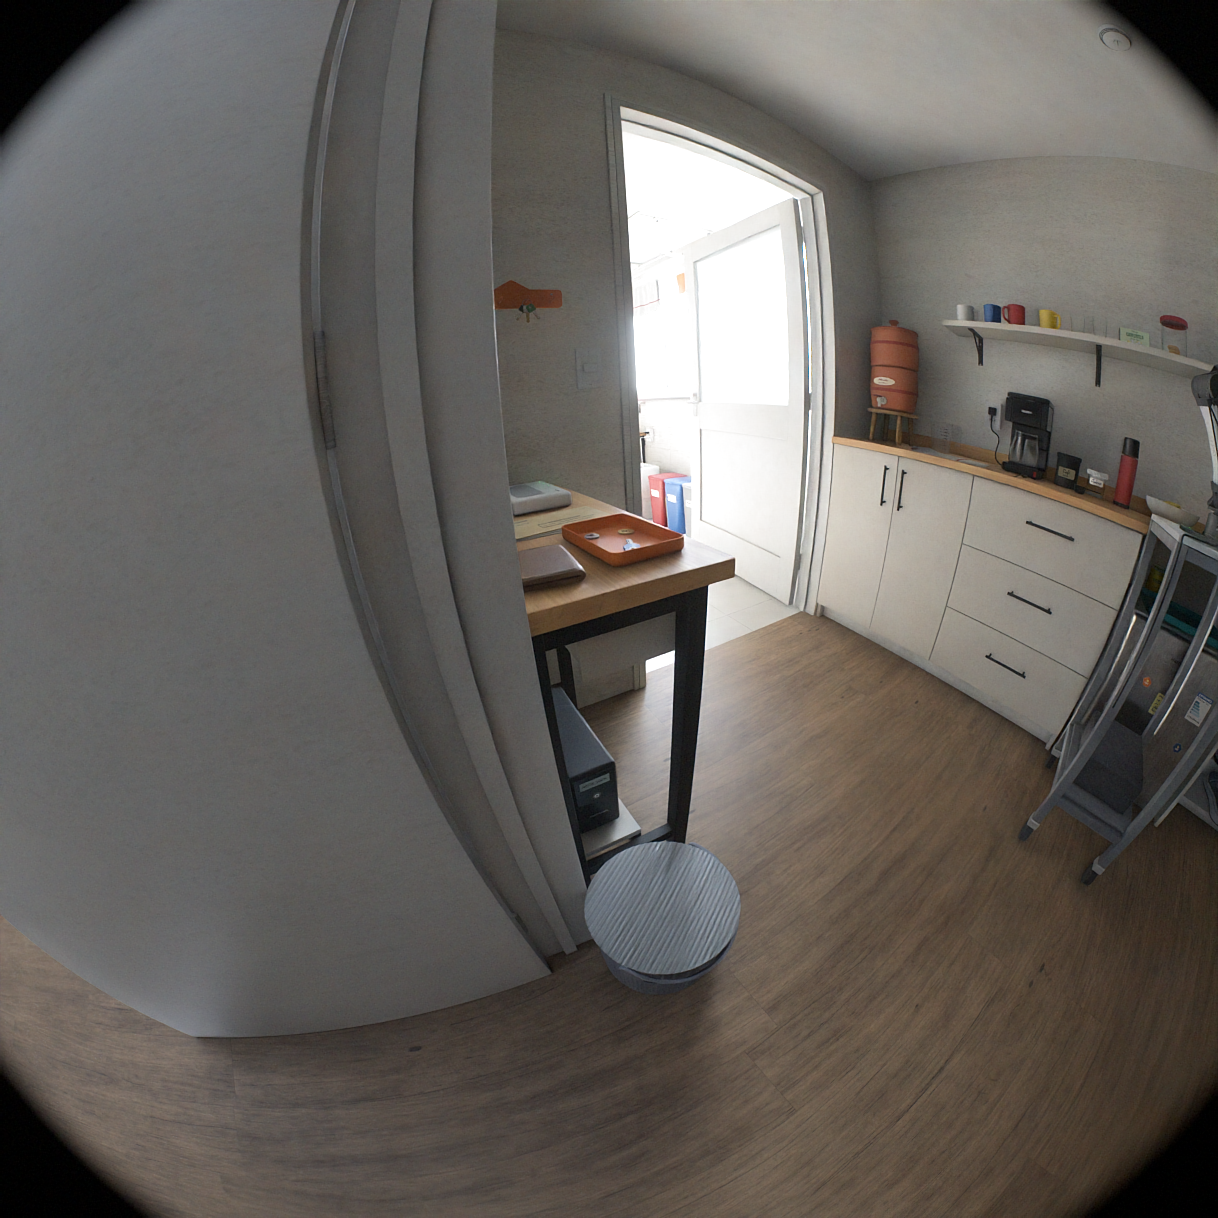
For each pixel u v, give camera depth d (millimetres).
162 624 177
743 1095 381
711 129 792
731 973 637
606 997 609
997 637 1122
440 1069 423
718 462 2405
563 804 500
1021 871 626
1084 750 552
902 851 821
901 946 591
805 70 517
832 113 716
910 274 1261
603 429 1144
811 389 1613
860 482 1549
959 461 1131
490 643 369
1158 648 526
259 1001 319
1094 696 781
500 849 481
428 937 428
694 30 420
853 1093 325
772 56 486
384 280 202
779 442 1880
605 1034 531
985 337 1084
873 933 644
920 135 655
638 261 2862
